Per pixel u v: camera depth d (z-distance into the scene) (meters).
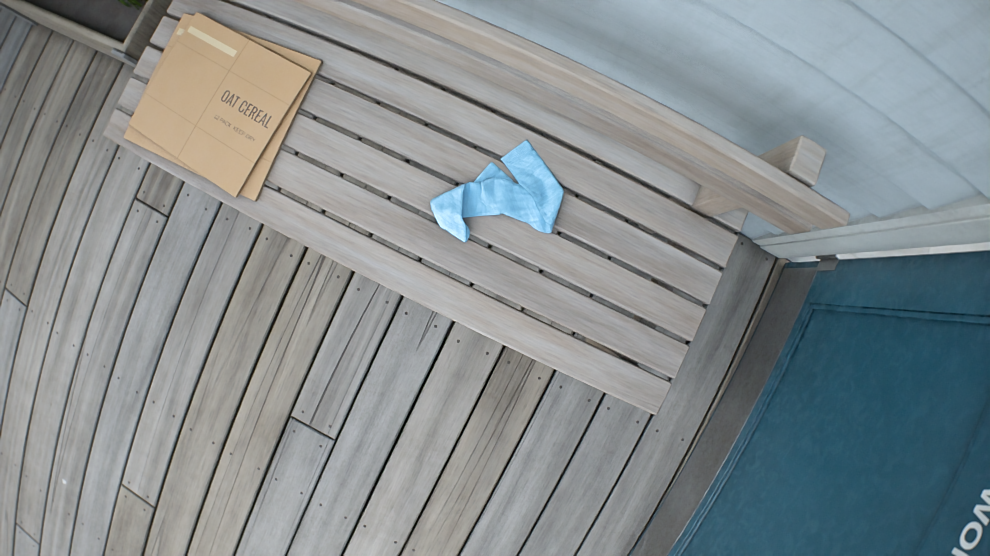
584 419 1.491
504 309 1.053
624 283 1.054
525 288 1.054
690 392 1.494
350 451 1.489
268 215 1.059
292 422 1.492
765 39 0.640
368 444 1.490
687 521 1.279
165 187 1.516
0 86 1.531
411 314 1.502
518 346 1.051
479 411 1.493
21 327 1.505
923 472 0.662
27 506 1.477
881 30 0.489
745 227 1.457
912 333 0.848
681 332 1.051
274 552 1.478
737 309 1.502
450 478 1.487
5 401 1.496
